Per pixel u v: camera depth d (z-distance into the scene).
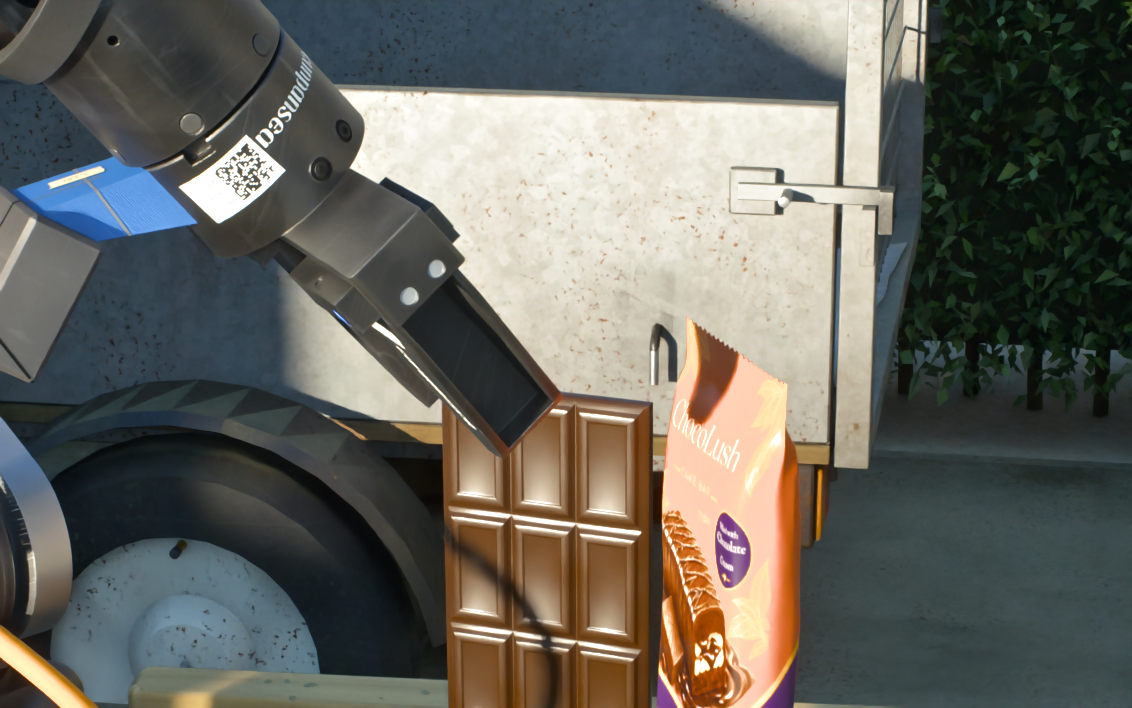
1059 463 3.786
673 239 2.542
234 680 1.074
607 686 0.990
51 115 2.588
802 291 2.540
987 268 3.778
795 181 2.509
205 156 0.793
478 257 2.573
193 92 0.781
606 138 2.521
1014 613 3.293
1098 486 3.696
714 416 0.917
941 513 3.600
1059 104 3.693
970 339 3.832
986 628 3.252
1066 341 3.808
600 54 3.333
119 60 0.772
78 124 2.587
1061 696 3.075
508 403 0.856
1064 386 3.763
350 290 0.789
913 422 3.941
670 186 2.527
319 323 2.616
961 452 3.825
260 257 0.860
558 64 3.344
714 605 0.920
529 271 2.571
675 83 3.331
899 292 3.012
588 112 2.516
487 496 0.982
